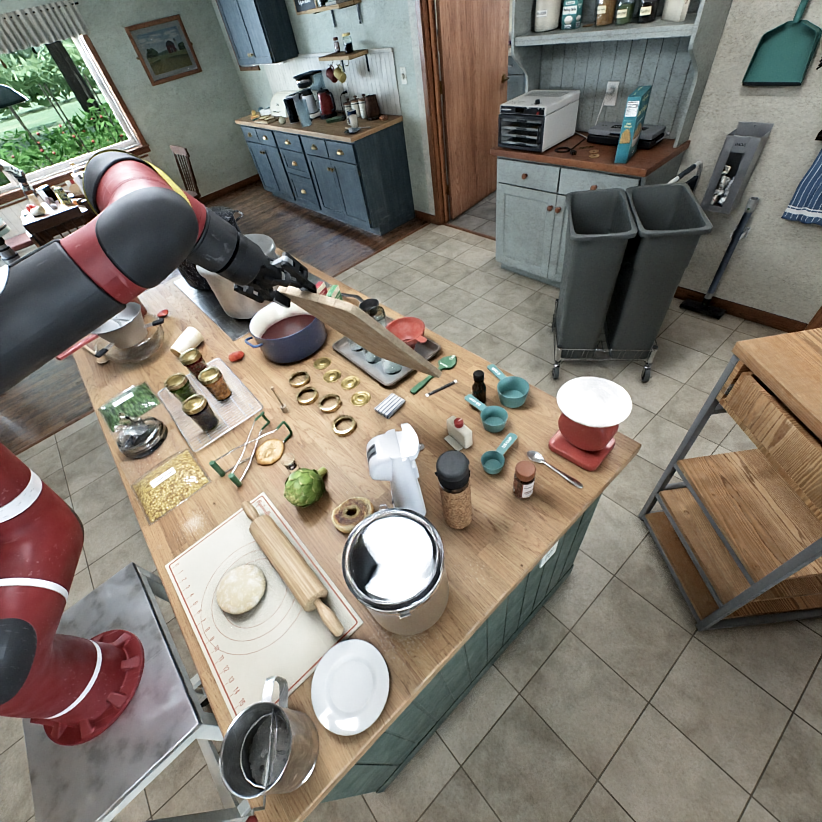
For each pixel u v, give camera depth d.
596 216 2.151
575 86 2.458
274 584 0.917
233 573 0.918
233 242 0.603
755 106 1.943
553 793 1.263
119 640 0.900
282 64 4.531
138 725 0.802
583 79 2.405
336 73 3.660
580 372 2.429
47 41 4.192
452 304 3.128
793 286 2.230
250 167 6.062
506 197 2.823
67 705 0.756
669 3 1.859
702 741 1.285
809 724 1.270
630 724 1.340
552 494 0.952
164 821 0.935
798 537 1.200
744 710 1.316
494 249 3.586
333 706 0.738
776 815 1.158
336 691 0.756
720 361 2.305
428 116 3.417
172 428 1.335
